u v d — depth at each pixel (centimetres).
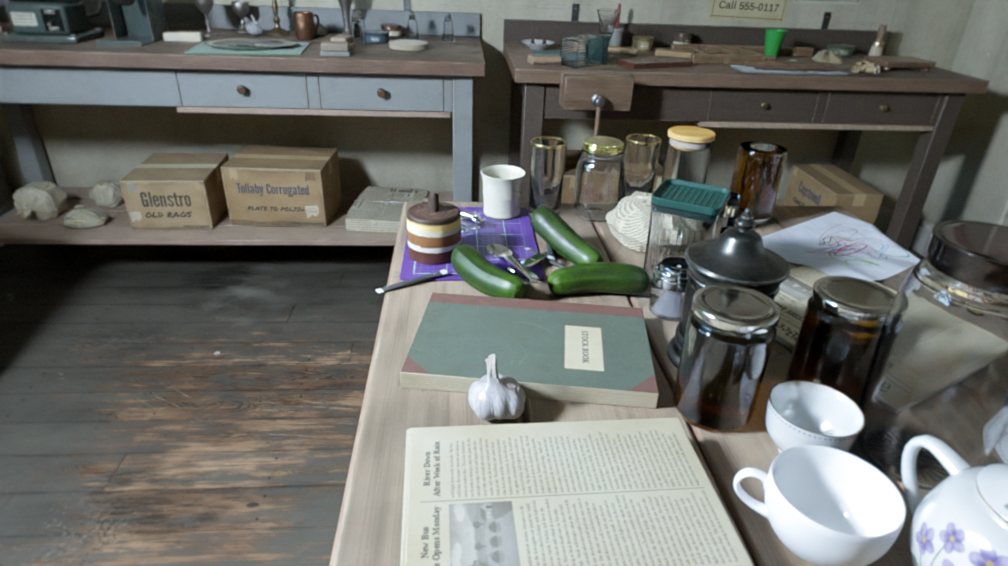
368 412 69.2
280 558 145.8
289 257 281.2
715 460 64.7
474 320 82.6
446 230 98.2
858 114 235.8
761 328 61.6
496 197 115.6
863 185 271.8
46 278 256.6
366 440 65.3
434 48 235.2
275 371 207.8
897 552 55.5
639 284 92.0
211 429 182.6
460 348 76.8
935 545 47.0
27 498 158.3
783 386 66.7
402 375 72.4
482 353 76.0
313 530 152.9
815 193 276.7
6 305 237.5
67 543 147.3
